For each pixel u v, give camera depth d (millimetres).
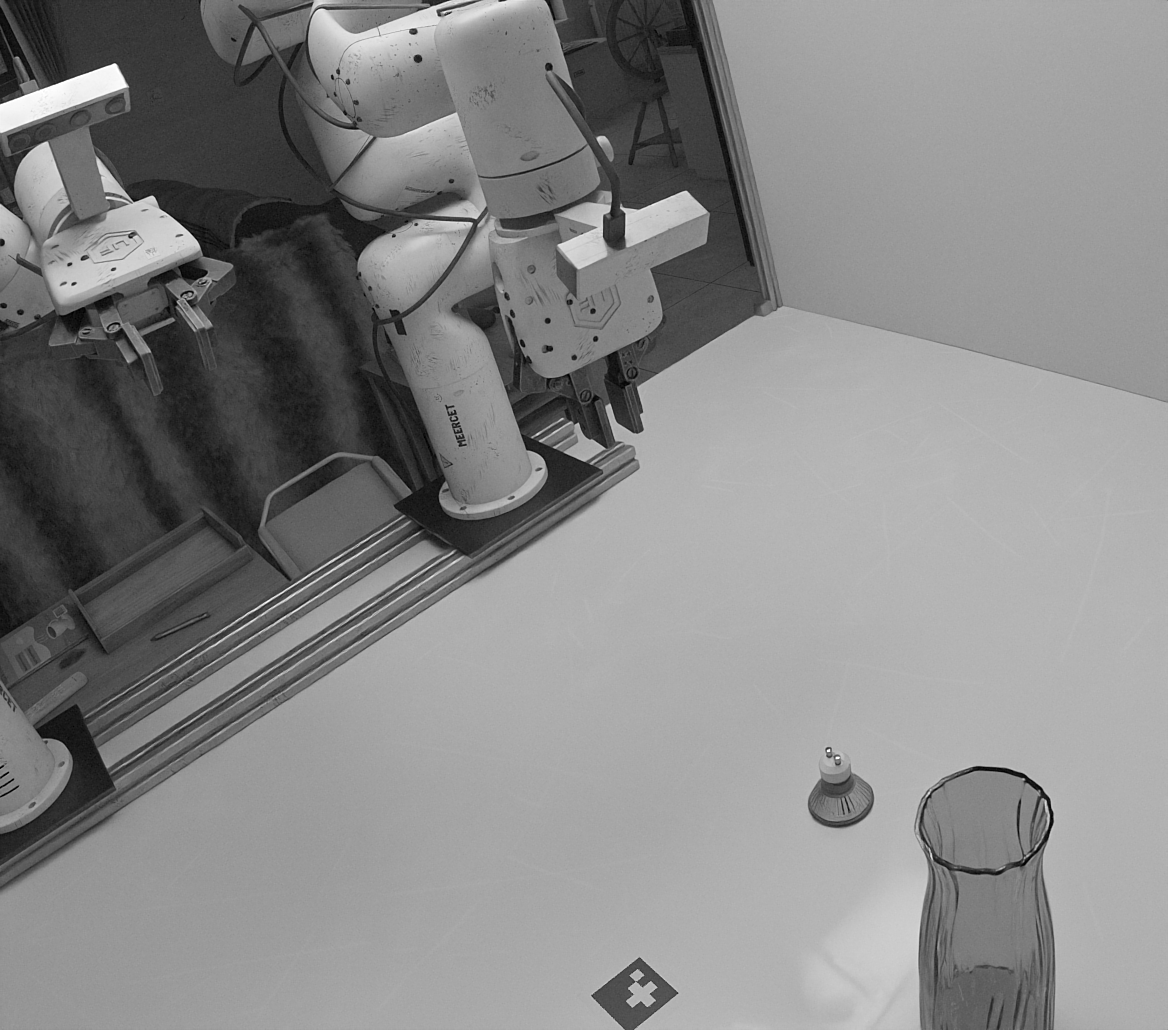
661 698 919
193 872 886
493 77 621
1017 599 887
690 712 895
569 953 723
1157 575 855
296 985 756
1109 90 925
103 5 5363
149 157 5786
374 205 1039
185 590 2238
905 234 1248
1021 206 1086
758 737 848
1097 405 1089
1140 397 1077
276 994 753
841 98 1212
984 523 985
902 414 1185
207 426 2750
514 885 789
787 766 813
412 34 666
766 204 1422
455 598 1131
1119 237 1004
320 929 798
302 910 820
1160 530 899
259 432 2836
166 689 1113
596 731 907
